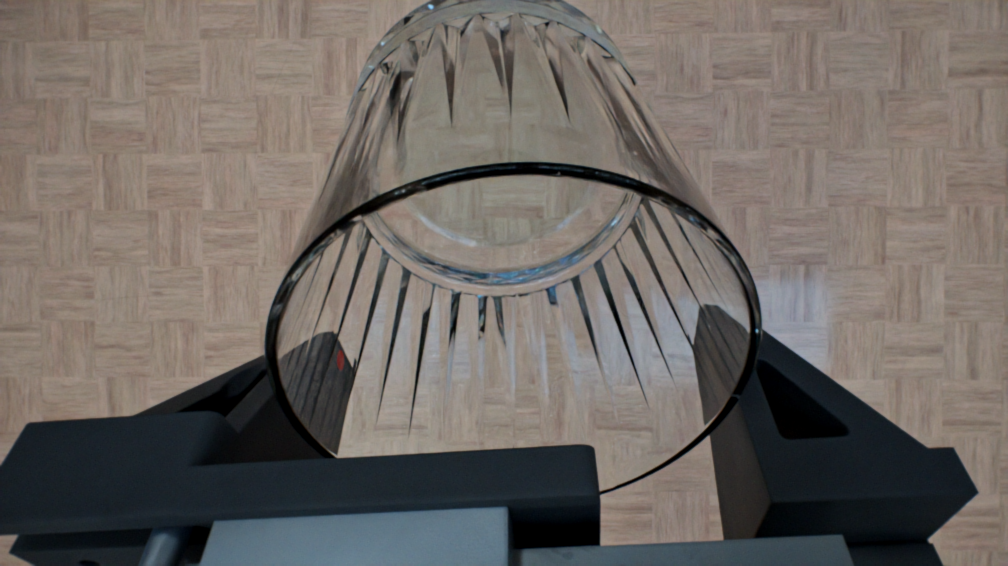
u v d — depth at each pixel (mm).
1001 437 370
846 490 96
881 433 102
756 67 369
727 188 371
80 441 88
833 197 369
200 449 86
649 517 378
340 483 79
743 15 368
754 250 372
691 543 77
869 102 367
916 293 370
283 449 109
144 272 383
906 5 365
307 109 377
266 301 381
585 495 75
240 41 377
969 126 366
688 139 371
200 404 108
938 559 105
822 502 96
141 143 381
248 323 382
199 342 383
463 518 77
